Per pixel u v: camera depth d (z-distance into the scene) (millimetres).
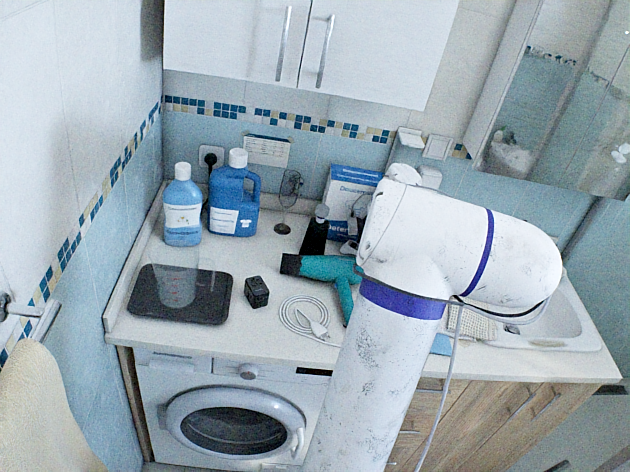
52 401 538
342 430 569
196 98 1290
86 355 914
